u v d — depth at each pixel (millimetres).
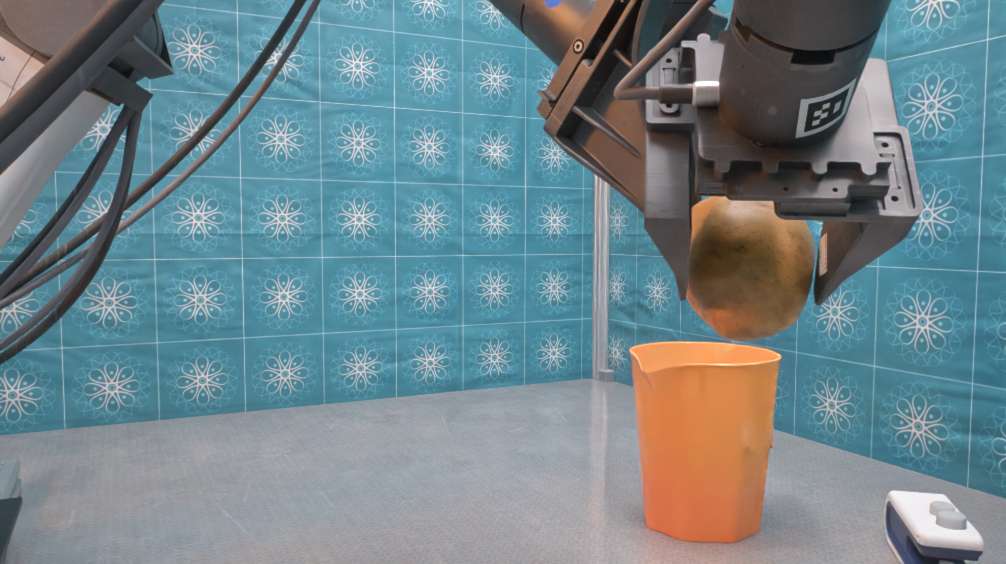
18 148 186
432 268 1151
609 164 455
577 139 467
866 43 292
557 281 1248
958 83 735
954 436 749
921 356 777
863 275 835
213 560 571
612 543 604
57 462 812
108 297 961
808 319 904
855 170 332
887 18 800
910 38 778
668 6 419
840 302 863
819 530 631
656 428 614
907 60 781
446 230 1157
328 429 951
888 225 339
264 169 1035
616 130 448
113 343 967
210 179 1005
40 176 472
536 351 1239
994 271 710
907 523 542
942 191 752
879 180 329
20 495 710
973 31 720
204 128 600
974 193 724
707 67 363
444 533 624
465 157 1163
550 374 1253
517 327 1221
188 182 994
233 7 1004
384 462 816
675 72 386
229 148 1013
